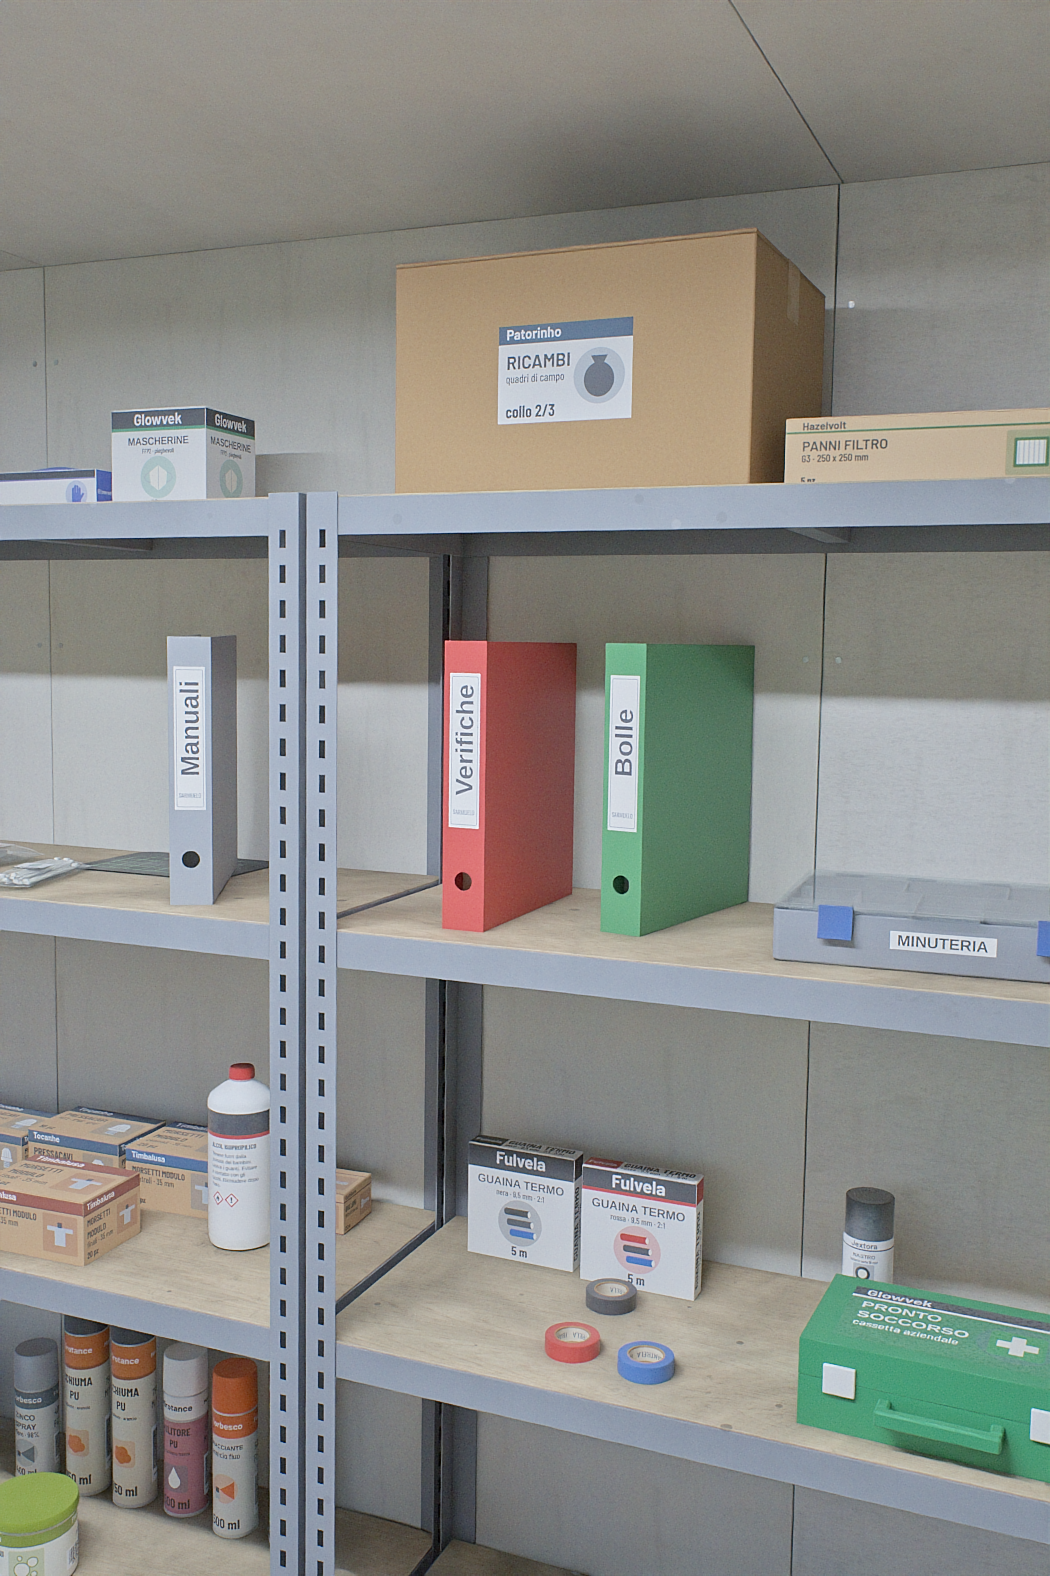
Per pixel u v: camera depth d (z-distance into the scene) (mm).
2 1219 1896
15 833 2293
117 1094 2260
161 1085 2226
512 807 1679
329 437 2023
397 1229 1986
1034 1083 1736
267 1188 1916
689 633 1851
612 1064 1940
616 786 1609
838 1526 1875
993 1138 1760
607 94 1463
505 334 1541
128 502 1678
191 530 1648
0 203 1866
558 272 1512
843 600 1774
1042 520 1305
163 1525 2105
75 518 1708
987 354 1688
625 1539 1992
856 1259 1713
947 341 1703
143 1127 2131
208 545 2103
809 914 1481
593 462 1513
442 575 1929
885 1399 1466
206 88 1464
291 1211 1671
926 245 1703
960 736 1735
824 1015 1418
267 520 1609
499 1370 1606
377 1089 2081
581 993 1514
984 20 1279
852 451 1435
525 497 1491
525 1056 1988
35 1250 1880
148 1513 2133
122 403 2149
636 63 1384
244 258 2050
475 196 1804
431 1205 2057
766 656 1816
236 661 2004
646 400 1484
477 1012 2003
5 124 1577
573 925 1667
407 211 1872
